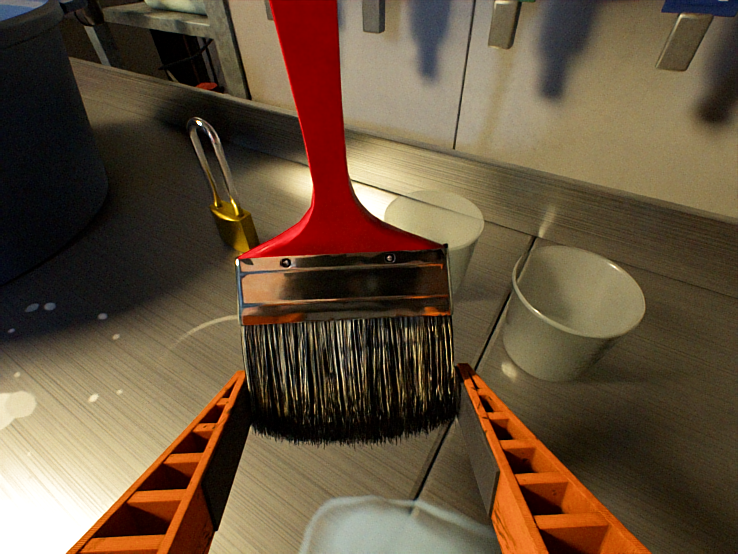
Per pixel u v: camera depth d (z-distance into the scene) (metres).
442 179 0.357
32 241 0.311
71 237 0.346
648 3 0.263
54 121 0.307
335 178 0.091
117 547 0.078
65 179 0.327
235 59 0.487
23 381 0.245
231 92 0.529
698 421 0.219
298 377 0.124
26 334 0.273
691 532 0.180
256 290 0.115
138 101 0.549
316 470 0.203
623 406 0.226
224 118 0.470
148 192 0.410
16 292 0.304
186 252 0.336
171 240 0.349
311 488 0.197
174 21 0.592
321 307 0.117
